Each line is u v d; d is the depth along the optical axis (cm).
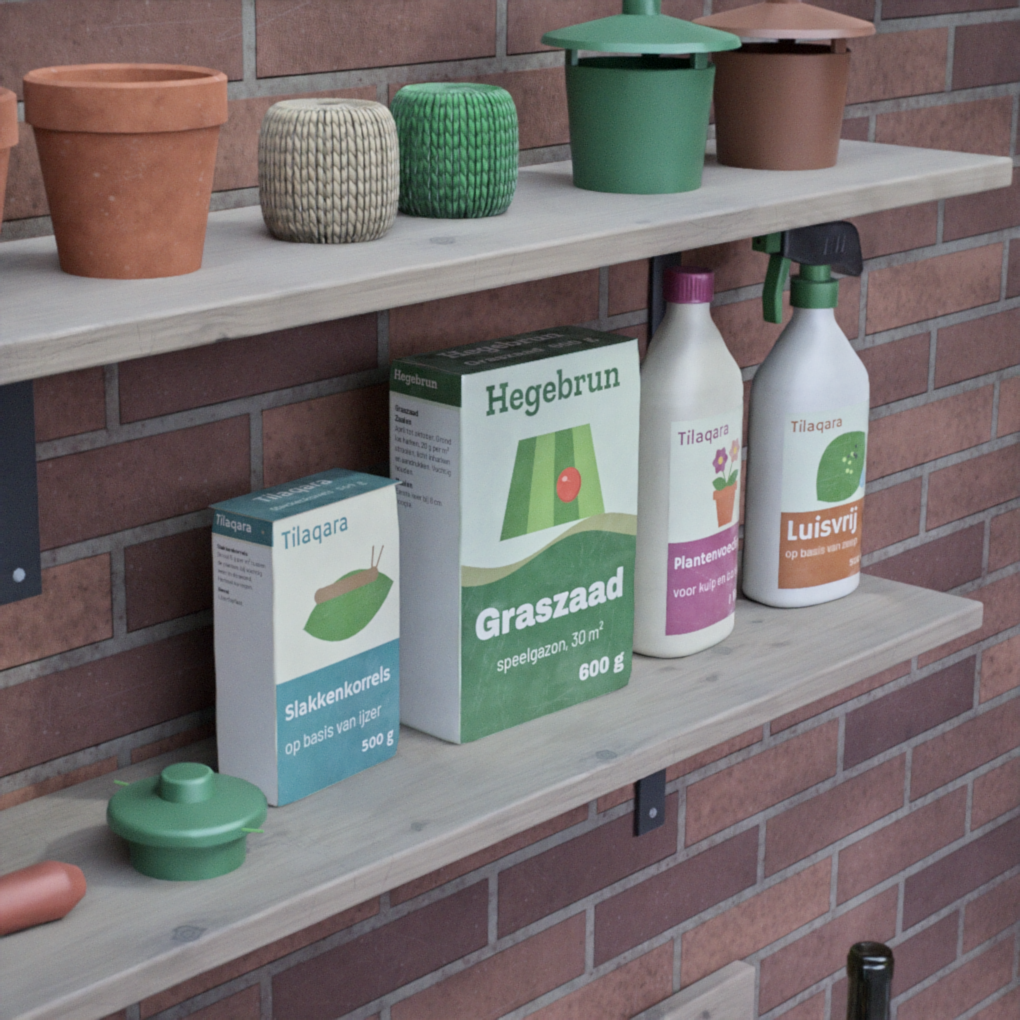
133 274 120.6
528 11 159.5
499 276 130.2
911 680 213.5
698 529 162.2
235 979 155.8
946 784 221.8
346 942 163.2
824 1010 212.8
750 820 198.1
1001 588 222.7
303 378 150.3
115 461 140.1
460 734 148.2
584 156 150.8
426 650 148.6
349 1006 164.7
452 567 145.6
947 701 219.0
